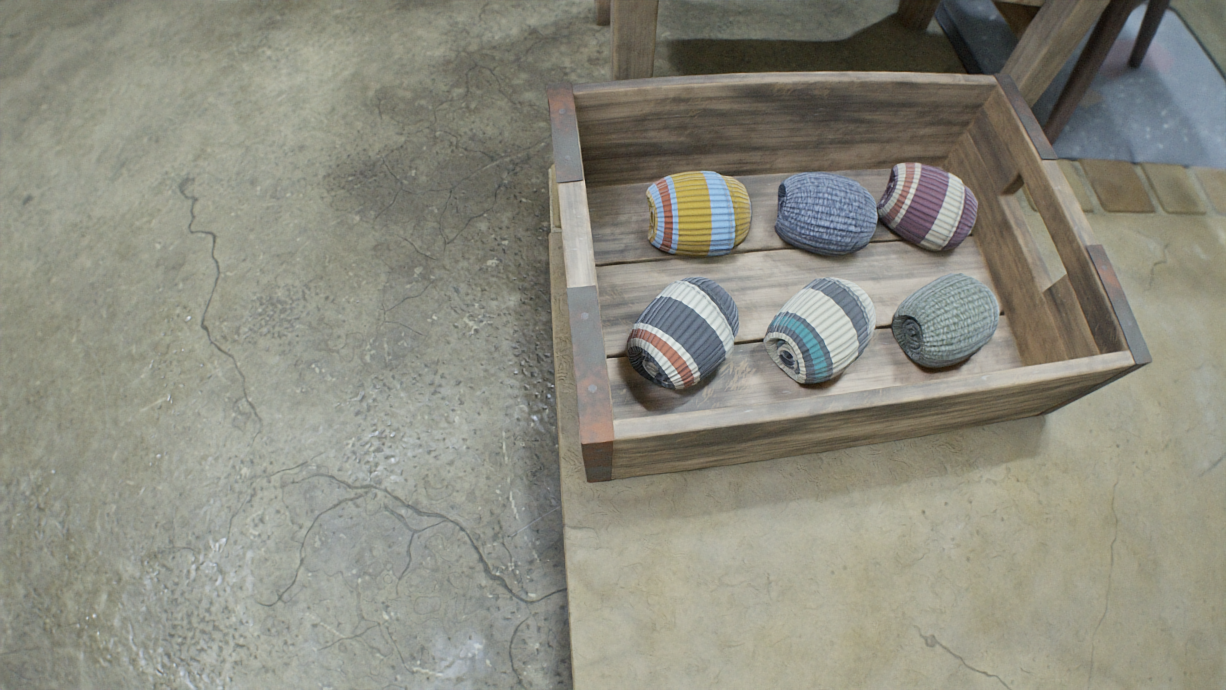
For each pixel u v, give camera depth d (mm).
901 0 716
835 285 420
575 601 401
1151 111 672
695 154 499
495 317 552
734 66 683
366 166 627
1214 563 388
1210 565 387
